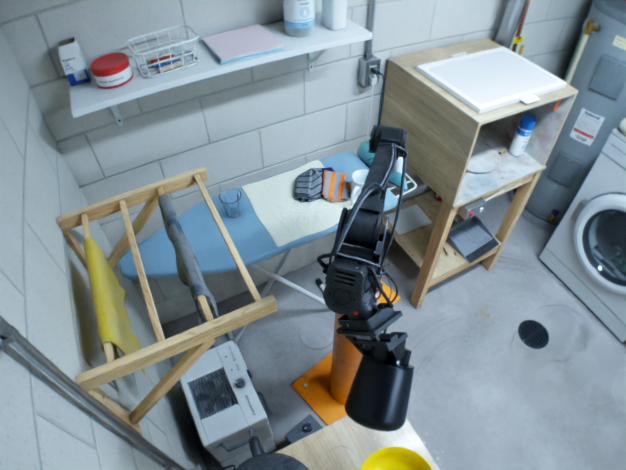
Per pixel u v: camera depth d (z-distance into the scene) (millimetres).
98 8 1040
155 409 1226
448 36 1707
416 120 1615
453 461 1675
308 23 1203
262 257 1355
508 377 1922
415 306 2194
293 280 2346
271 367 1999
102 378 700
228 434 1332
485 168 1718
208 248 1373
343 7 1213
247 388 1440
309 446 970
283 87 1518
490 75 1511
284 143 1709
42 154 1022
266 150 1689
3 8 913
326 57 1511
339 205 1497
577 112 2051
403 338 627
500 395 1863
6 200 665
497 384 1901
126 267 1324
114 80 1037
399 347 634
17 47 998
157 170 1506
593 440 1680
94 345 884
